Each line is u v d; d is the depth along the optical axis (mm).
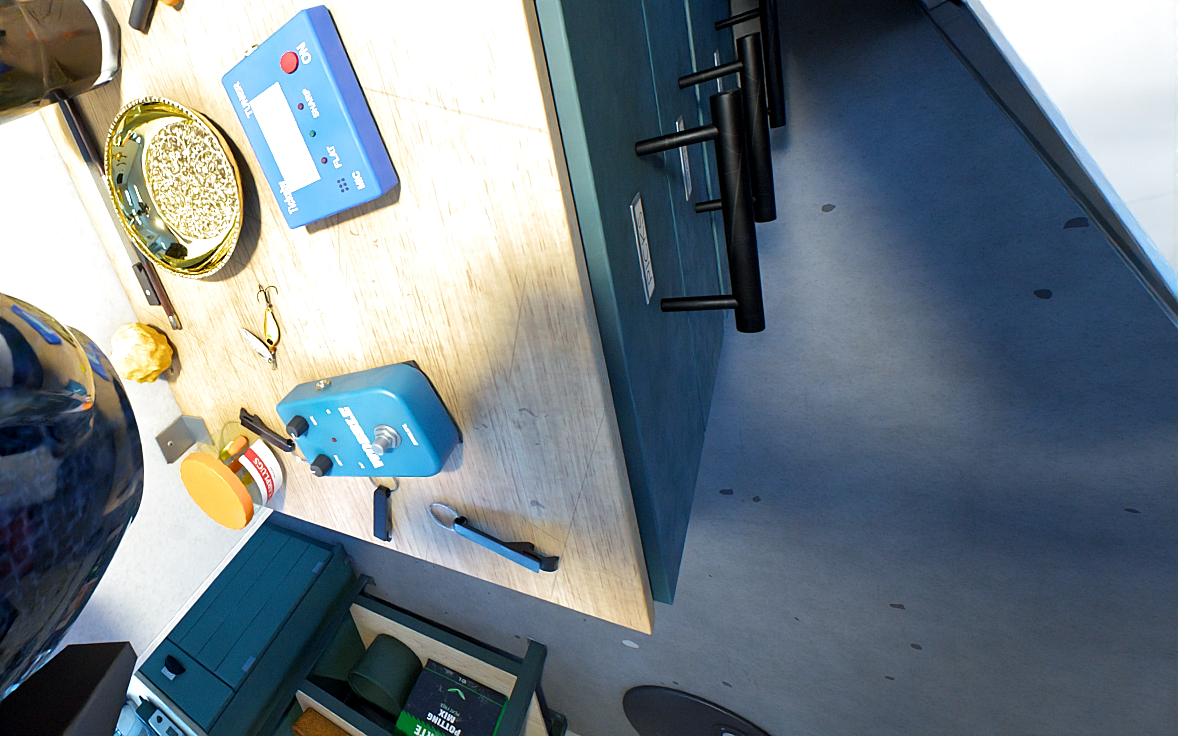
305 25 268
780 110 563
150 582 592
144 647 584
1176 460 633
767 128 390
